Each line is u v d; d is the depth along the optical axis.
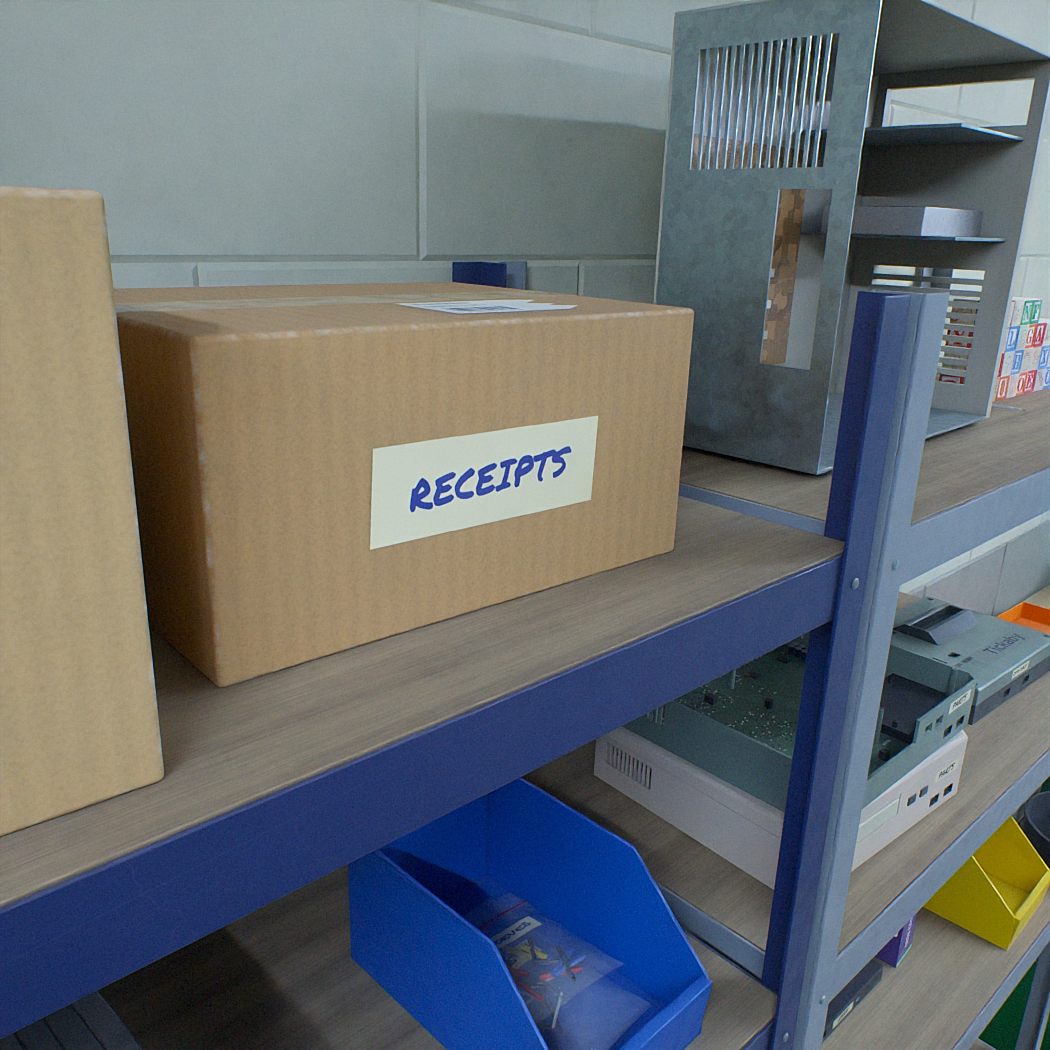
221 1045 0.676
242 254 0.688
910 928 1.281
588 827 0.740
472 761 0.397
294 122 0.690
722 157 0.751
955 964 1.283
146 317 0.409
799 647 1.118
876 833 0.891
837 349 1.090
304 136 0.698
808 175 0.704
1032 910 1.356
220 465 0.373
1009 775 1.046
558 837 0.769
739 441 0.794
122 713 0.317
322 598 0.421
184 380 0.364
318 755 0.354
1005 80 0.924
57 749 0.305
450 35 0.762
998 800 1.000
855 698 0.663
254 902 0.335
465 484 0.459
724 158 0.750
